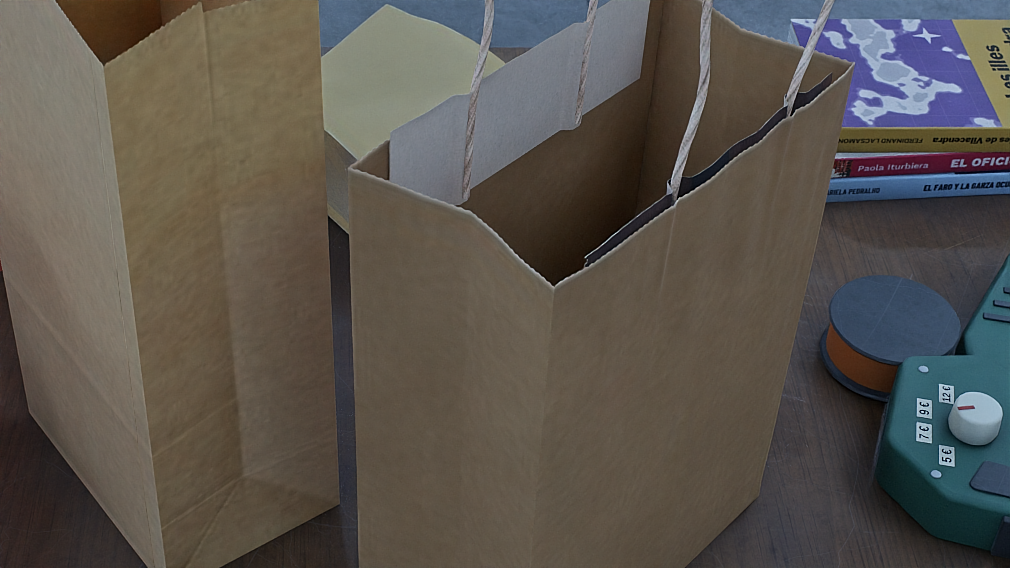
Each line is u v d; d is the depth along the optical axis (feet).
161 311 2.349
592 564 2.466
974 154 3.562
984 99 3.593
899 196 3.601
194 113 2.205
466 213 2.063
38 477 2.904
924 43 3.743
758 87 2.436
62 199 2.403
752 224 2.292
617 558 2.536
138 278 2.273
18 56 2.337
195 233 2.326
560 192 2.578
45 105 2.318
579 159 2.573
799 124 2.270
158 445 2.499
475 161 2.332
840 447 3.050
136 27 2.685
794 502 2.945
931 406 2.972
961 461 2.877
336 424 2.759
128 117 2.104
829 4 2.195
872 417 3.111
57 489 2.885
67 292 2.546
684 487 2.598
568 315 2.014
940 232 3.529
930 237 3.515
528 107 2.370
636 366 2.228
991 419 2.879
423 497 2.448
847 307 3.170
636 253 2.068
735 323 2.429
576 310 2.020
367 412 2.390
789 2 9.631
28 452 2.945
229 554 2.775
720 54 2.454
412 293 2.191
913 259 3.459
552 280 2.697
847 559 2.855
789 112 2.256
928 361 3.060
